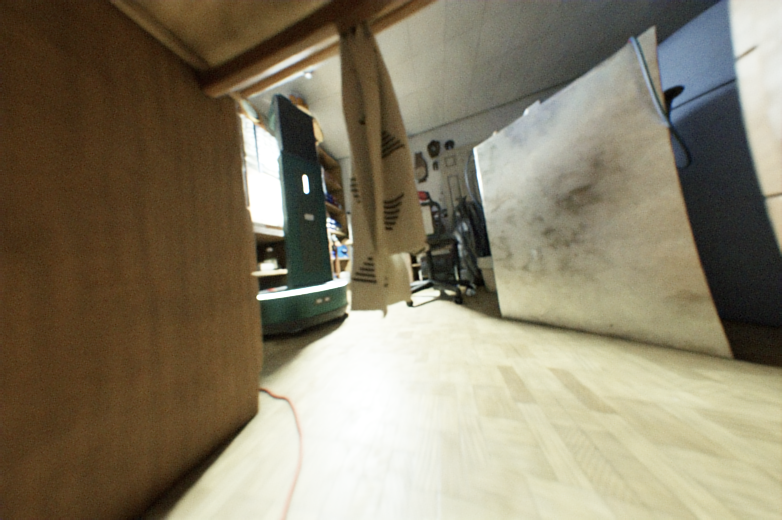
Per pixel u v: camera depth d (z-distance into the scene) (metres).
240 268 0.393
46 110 0.239
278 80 0.423
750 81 0.230
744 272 0.543
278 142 1.008
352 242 0.331
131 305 0.262
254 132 1.535
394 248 0.315
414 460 0.259
